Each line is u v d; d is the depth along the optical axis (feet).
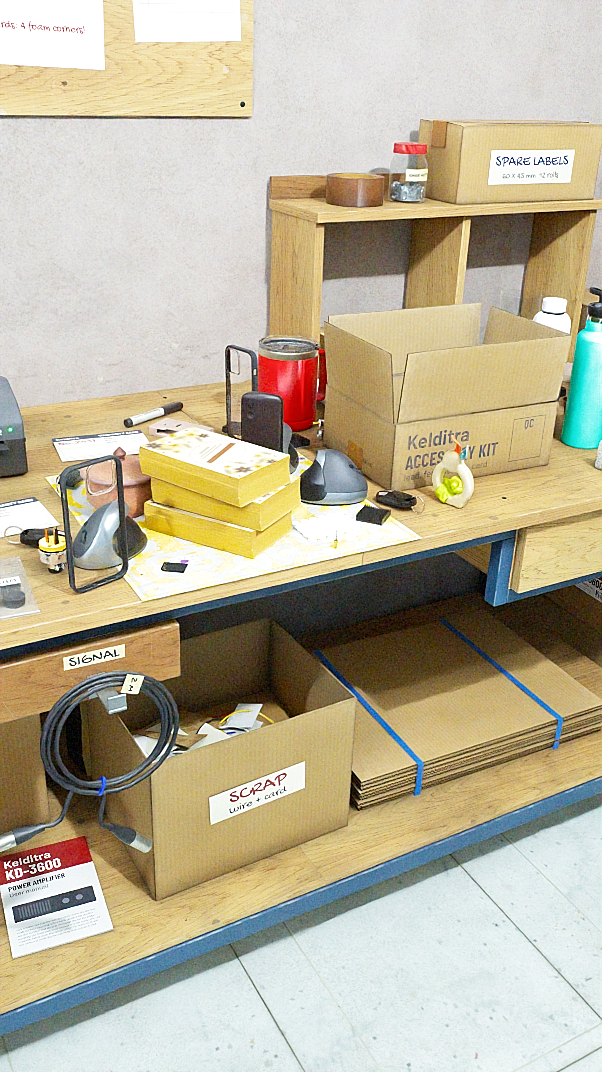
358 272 6.822
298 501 4.472
